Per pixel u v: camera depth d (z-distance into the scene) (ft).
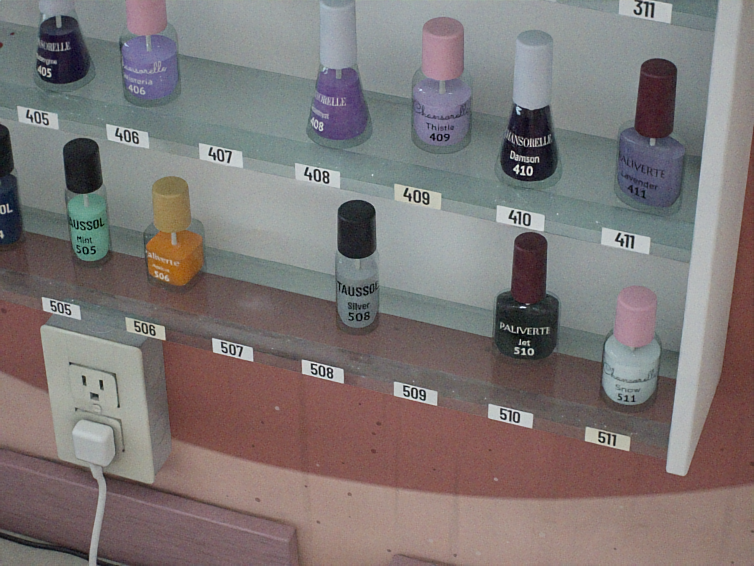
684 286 3.691
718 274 3.428
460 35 3.406
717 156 3.193
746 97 3.297
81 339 4.253
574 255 3.740
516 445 4.147
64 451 4.489
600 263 3.729
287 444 4.386
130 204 4.061
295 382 4.266
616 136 3.552
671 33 3.389
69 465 4.692
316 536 4.530
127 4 3.547
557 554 4.293
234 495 4.546
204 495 4.583
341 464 4.363
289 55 3.702
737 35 3.053
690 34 3.376
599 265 3.733
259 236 3.988
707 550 4.132
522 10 3.468
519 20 3.482
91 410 4.374
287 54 3.702
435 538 4.396
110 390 4.305
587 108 3.539
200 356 4.322
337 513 4.460
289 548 4.470
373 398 4.213
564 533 4.248
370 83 3.674
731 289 3.685
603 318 3.803
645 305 3.530
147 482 4.449
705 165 3.211
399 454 4.283
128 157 3.989
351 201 3.717
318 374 3.785
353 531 4.476
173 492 4.615
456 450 4.216
